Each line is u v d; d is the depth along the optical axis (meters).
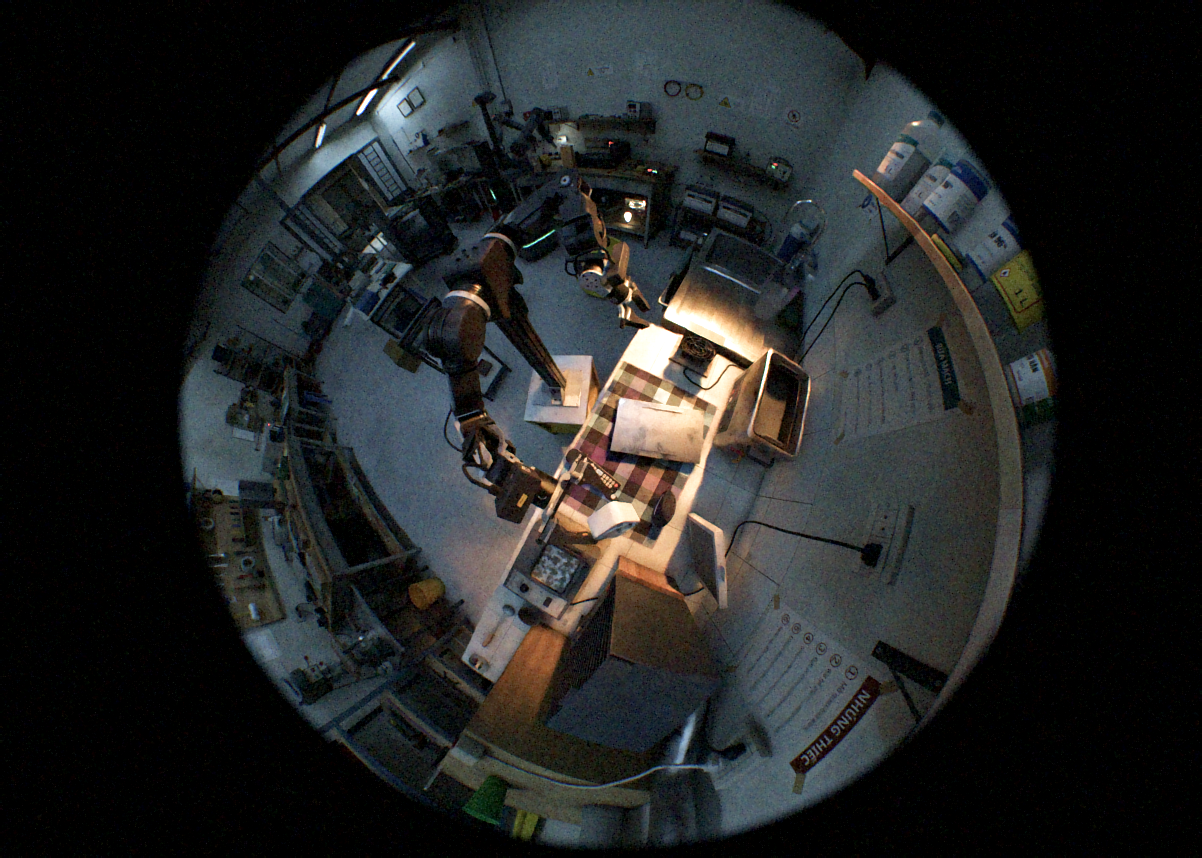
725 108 0.654
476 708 0.461
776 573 0.339
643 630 0.257
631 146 1.299
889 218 0.206
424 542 1.227
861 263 0.358
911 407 0.183
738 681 0.203
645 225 1.818
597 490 0.605
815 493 0.361
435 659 0.574
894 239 0.208
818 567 0.252
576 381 1.040
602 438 0.646
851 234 0.399
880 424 0.249
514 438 1.458
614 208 1.943
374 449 1.440
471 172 1.763
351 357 1.804
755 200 1.327
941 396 0.123
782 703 0.105
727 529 0.562
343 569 0.509
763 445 0.420
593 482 0.340
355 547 0.897
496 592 0.513
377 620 0.463
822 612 0.183
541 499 0.300
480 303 0.329
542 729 0.147
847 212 0.409
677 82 0.552
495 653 0.435
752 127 0.713
